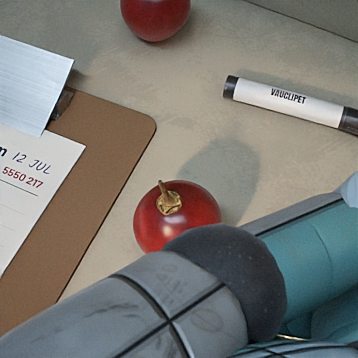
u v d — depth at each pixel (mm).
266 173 466
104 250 431
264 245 124
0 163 458
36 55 481
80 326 98
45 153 463
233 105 497
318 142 482
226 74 513
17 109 477
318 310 153
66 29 534
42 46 524
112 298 104
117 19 542
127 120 483
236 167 468
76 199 447
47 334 97
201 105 496
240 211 449
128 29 536
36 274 417
